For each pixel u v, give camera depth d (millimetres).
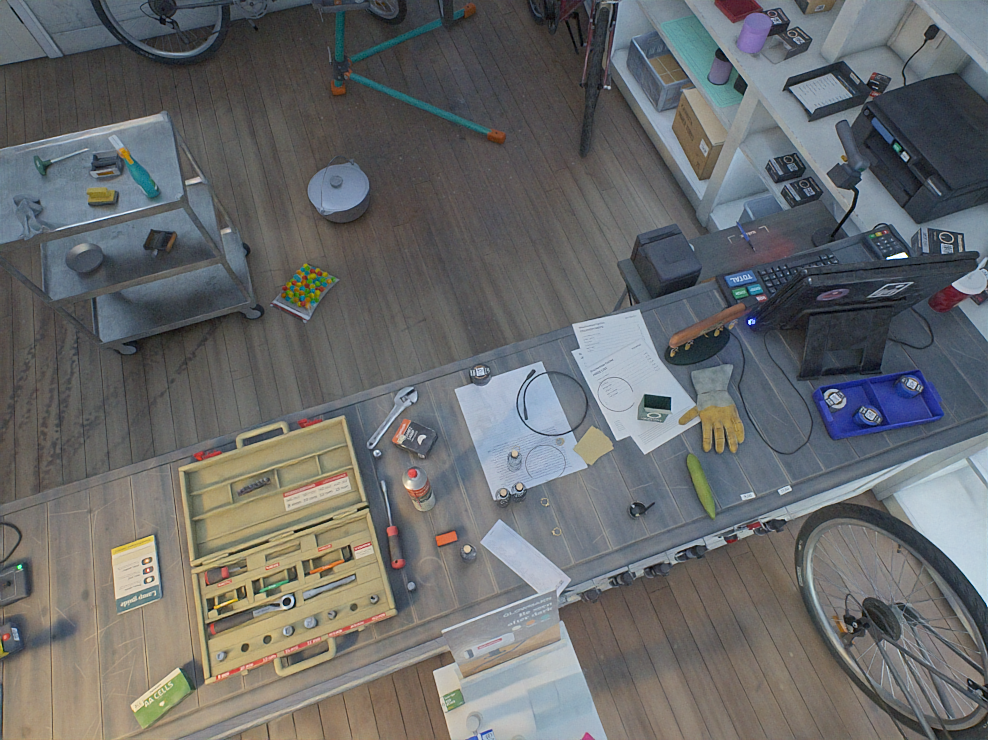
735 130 2646
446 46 3739
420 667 2258
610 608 2340
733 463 1669
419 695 2219
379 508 1622
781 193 2519
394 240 3108
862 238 1979
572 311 2918
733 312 1716
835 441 1695
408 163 3333
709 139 2941
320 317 2913
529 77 3617
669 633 2302
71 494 1646
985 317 1936
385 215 3178
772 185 2545
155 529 1604
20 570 1544
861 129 2175
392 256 3065
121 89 3588
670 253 1957
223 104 3534
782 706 2198
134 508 1628
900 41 2436
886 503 2494
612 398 1754
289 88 3589
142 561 1560
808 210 2199
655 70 3238
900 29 2417
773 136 2664
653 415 1682
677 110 3185
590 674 2244
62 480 2577
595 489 1640
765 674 2242
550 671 1252
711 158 3005
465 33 3790
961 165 1970
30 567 1566
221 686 1444
